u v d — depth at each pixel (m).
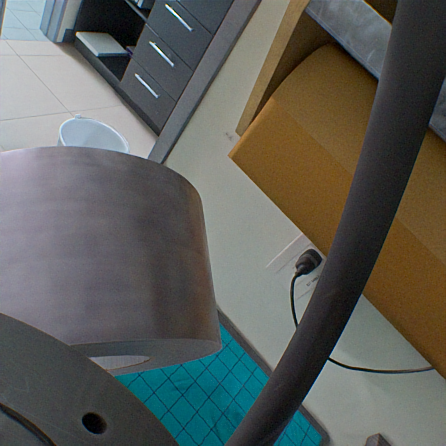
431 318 0.383
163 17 2.107
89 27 2.586
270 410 0.070
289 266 0.608
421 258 0.371
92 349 0.146
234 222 0.696
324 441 0.762
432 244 0.364
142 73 2.315
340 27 0.307
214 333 0.179
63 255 0.143
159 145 0.714
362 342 0.638
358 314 0.625
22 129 1.901
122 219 0.158
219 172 0.676
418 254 0.372
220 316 0.772
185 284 0.168
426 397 0.610
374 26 0.294
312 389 0.732
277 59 0.364
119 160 0.170
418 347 0.398
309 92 0.383
